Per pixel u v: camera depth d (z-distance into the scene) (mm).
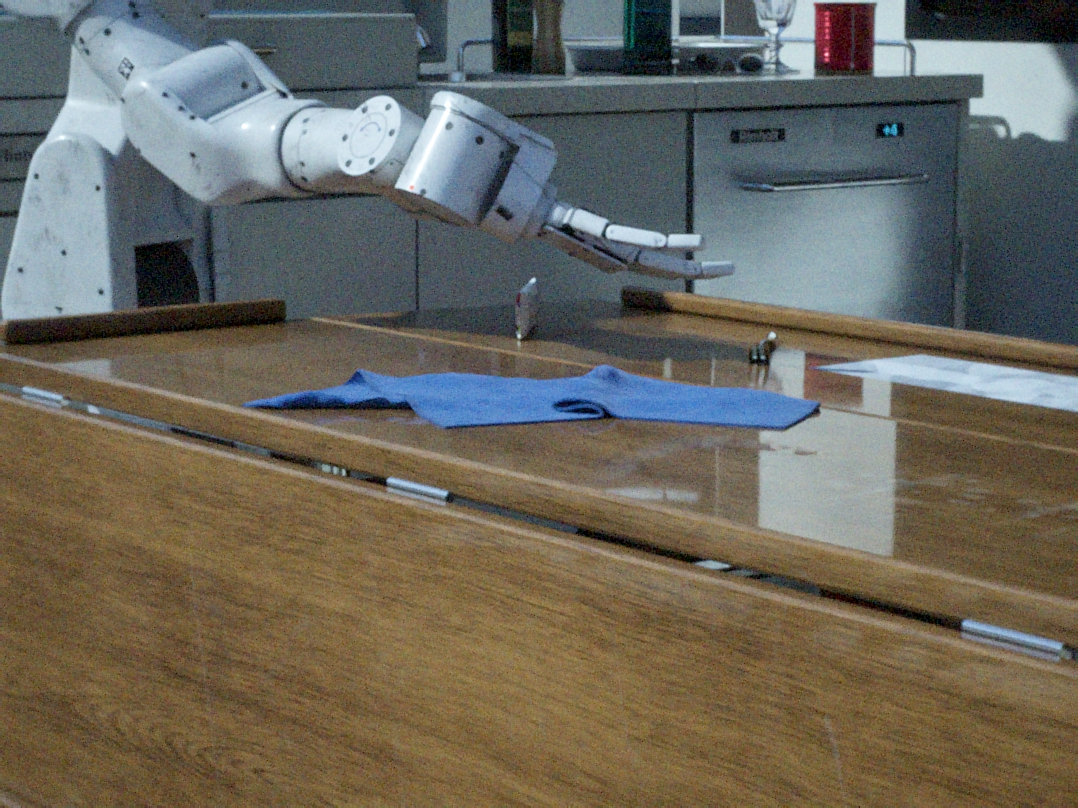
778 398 2083
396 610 1882
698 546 1672
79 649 2249
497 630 1792
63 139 2853
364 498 1906
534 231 2369
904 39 4663
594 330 2585
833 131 4211
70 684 2264
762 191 4084
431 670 1853
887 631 1507
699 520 1669
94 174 2840
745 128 4098
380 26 3658
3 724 2366
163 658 2140
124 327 2518
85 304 2867
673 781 1659
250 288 3596
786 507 1694
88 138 2845
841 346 2491
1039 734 1423
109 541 2198
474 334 2535
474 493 1851
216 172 2545
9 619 2346
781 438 1951
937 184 4365
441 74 4280
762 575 4233
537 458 1867
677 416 2036
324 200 3651
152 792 2166
